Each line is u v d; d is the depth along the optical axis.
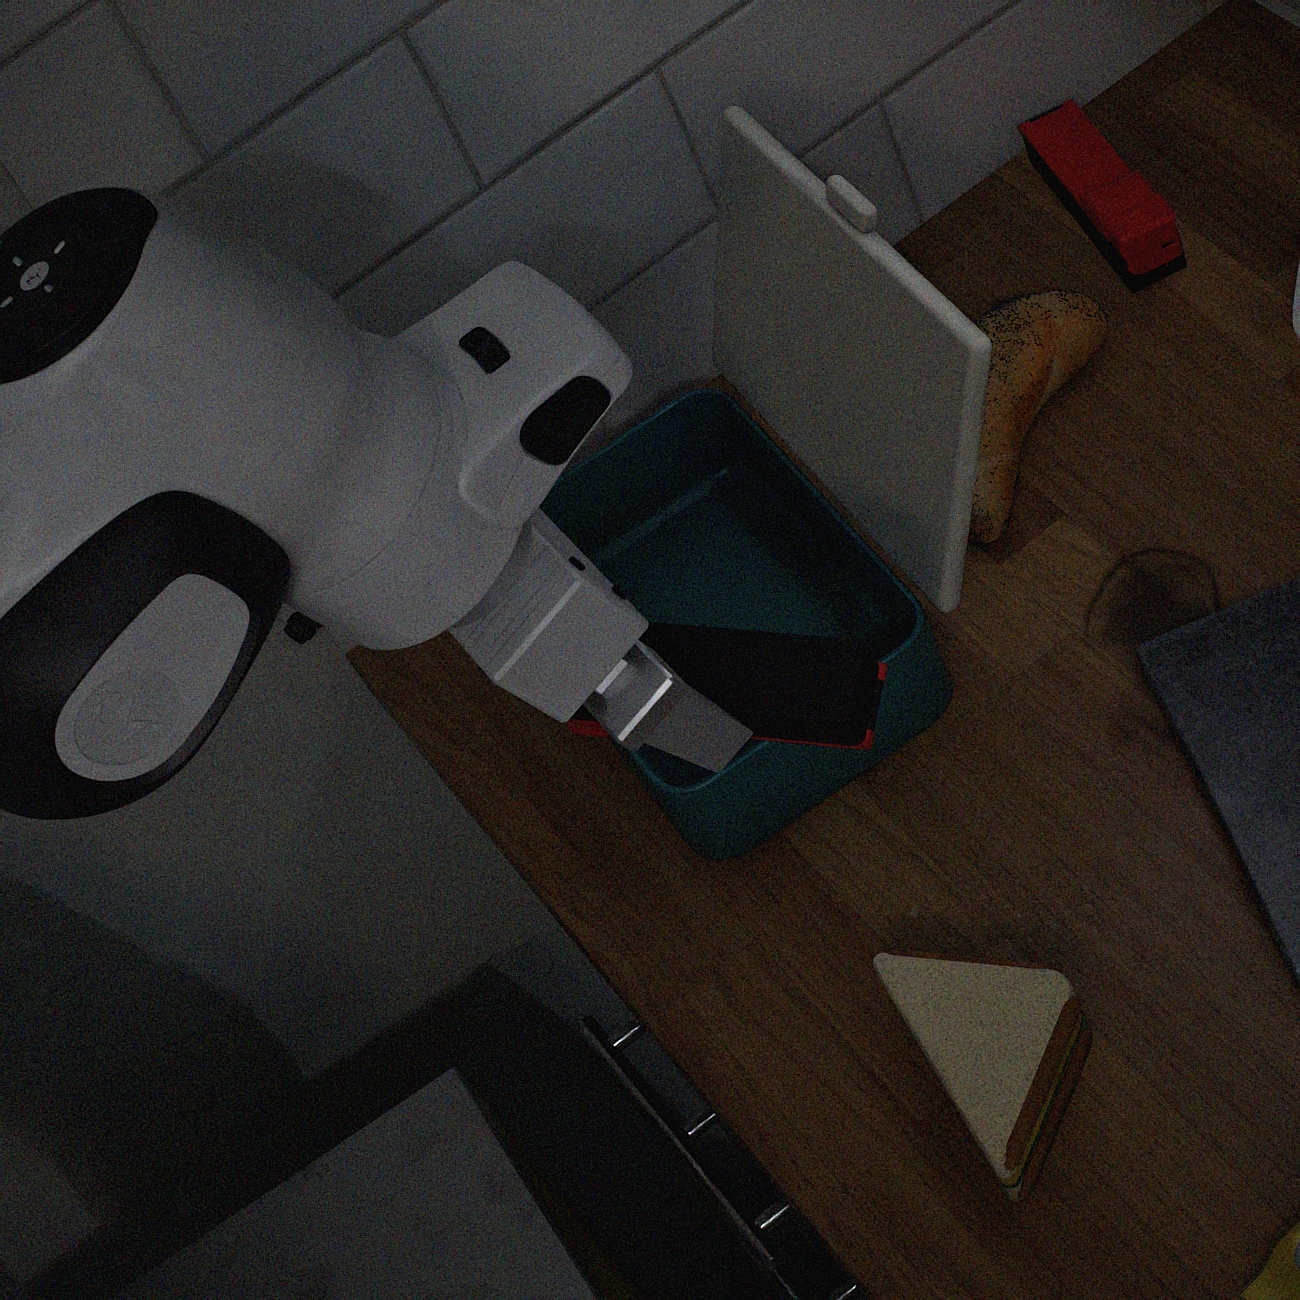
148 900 1.343
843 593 1.225
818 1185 1.057
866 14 1.247
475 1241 1.192
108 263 0.706
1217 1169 1.006
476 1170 1.214
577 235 1.230
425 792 1.412
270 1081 1.482
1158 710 1.137
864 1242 1.036
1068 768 1.135
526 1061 1.605
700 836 1.144
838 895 1.135
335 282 1.168
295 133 1.109
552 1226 1.185
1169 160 1.327
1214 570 1.171
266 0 1.062
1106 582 1.185
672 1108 1.726
